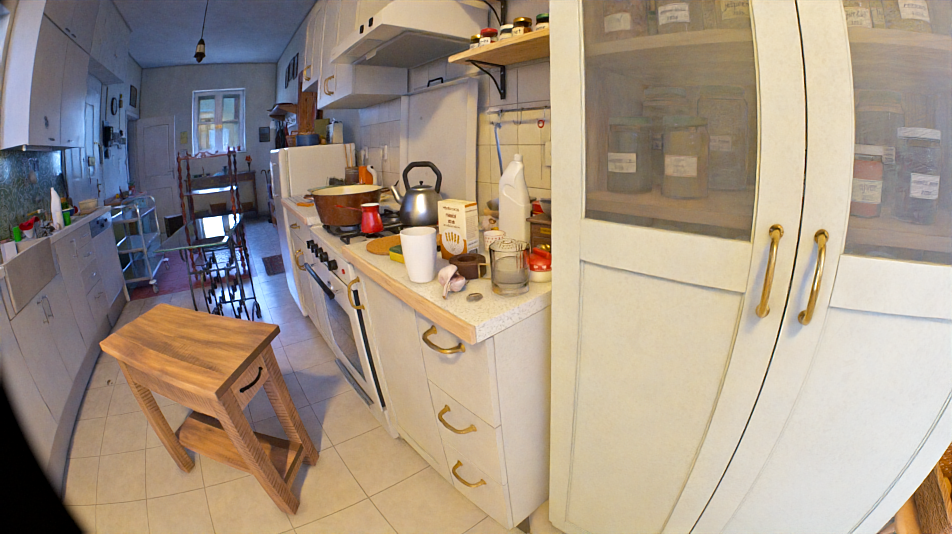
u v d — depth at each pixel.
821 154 0.325
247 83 4.824
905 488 0.172
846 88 0.292
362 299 0.979
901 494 0.173
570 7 0.534
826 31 0.295
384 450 1.063
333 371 1.536
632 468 0.551
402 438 1.119
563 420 0.652
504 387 0.610
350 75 1.506
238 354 0.680
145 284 1.872
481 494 0.715
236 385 0.629
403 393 0.920
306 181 1.963
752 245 0.396
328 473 0.866
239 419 0.584
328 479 0.836
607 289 0.560
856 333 0.299
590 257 0.567
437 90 1.500
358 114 2.259
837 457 0.288
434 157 1.535
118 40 1.555
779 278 0.372
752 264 0.397
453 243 0.850
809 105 0.328
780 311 0.371
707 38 0.429
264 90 5.122
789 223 0.361
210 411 0.539
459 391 0.663
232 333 0.771
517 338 0.629
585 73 0.547
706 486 0.435
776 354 0.373
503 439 0.620
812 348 0.338
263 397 1.175
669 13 0.437
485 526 0.764
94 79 1.388
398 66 1.565
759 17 0.350
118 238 1.962
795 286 0.357
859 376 0.289
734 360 0.415
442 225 0.864
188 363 0.554
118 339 0.474
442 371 0.696
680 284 0.475
